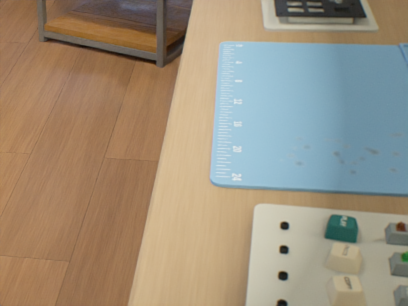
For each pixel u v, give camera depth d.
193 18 0.880
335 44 0.793
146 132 2.353
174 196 0.581
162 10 2.649
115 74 2.711
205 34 0.839
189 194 0.582
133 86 2.623
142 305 0.481
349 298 0.451
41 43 2.980
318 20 0.839
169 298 0.485
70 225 1.970
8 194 2.106
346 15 0.832
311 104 0.686
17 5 3.350
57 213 2.018
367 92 0.700
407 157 0.604
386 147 0.618
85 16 3.007
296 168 0.599
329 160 0.606
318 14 0.838
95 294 1.743
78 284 1.775
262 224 0.524
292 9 0.879
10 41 3.014
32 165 2.226
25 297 1.747
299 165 0.603
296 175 0.591
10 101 2.577
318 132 0.644
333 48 0.785
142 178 2.137
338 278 0.460
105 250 1.876
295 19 0.843
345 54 0.771
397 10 0.869
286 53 0.780
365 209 0.553
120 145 2.295
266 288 0.469
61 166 2.213
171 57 2.765
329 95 0.699
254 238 0.511
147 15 2.982
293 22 0.845
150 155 2.238
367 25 0.829
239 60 0.772
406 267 0.470
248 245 0.526
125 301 1.718
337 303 0.452
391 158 0.604
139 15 2.986
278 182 0.584
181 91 0.727
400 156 0.606
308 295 0.462
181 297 0.486
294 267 0.484
